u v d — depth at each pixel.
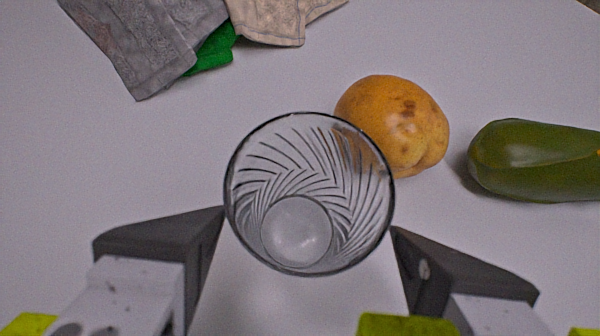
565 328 0.235
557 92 0.310
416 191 0.265
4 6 0.306
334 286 0.235
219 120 0.277
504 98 0.304
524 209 0.265
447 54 0.318
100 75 0.286
